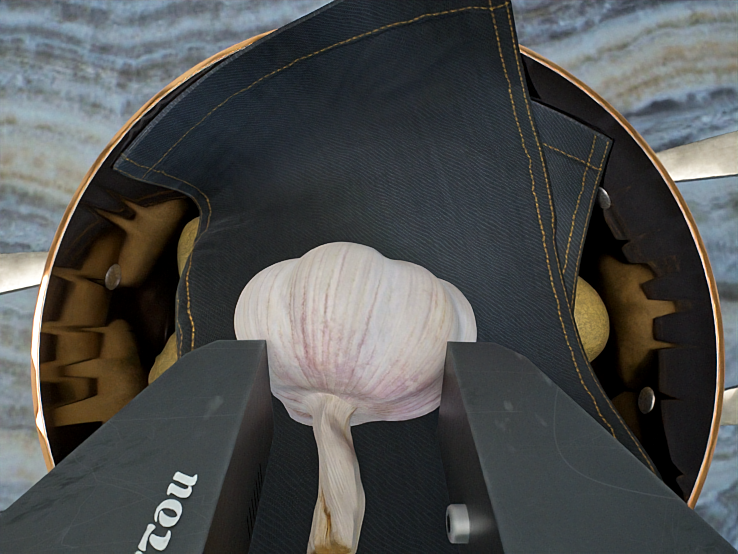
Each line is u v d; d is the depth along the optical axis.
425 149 0.231
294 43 0.184
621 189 0.201
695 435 0.172
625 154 0.187
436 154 0.229
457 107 0.214
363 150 0.238
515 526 0.064
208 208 0.249
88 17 0.301
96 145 0.291
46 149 0.290
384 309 0.099
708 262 0.172
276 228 0.236
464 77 0.201
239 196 0.250
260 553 0.156
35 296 0.280
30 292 0.280
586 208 0.222
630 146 0.182
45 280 0.170
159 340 0.266
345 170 0.241
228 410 0.082
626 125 0.178
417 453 0.185
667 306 0.197
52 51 0.298
